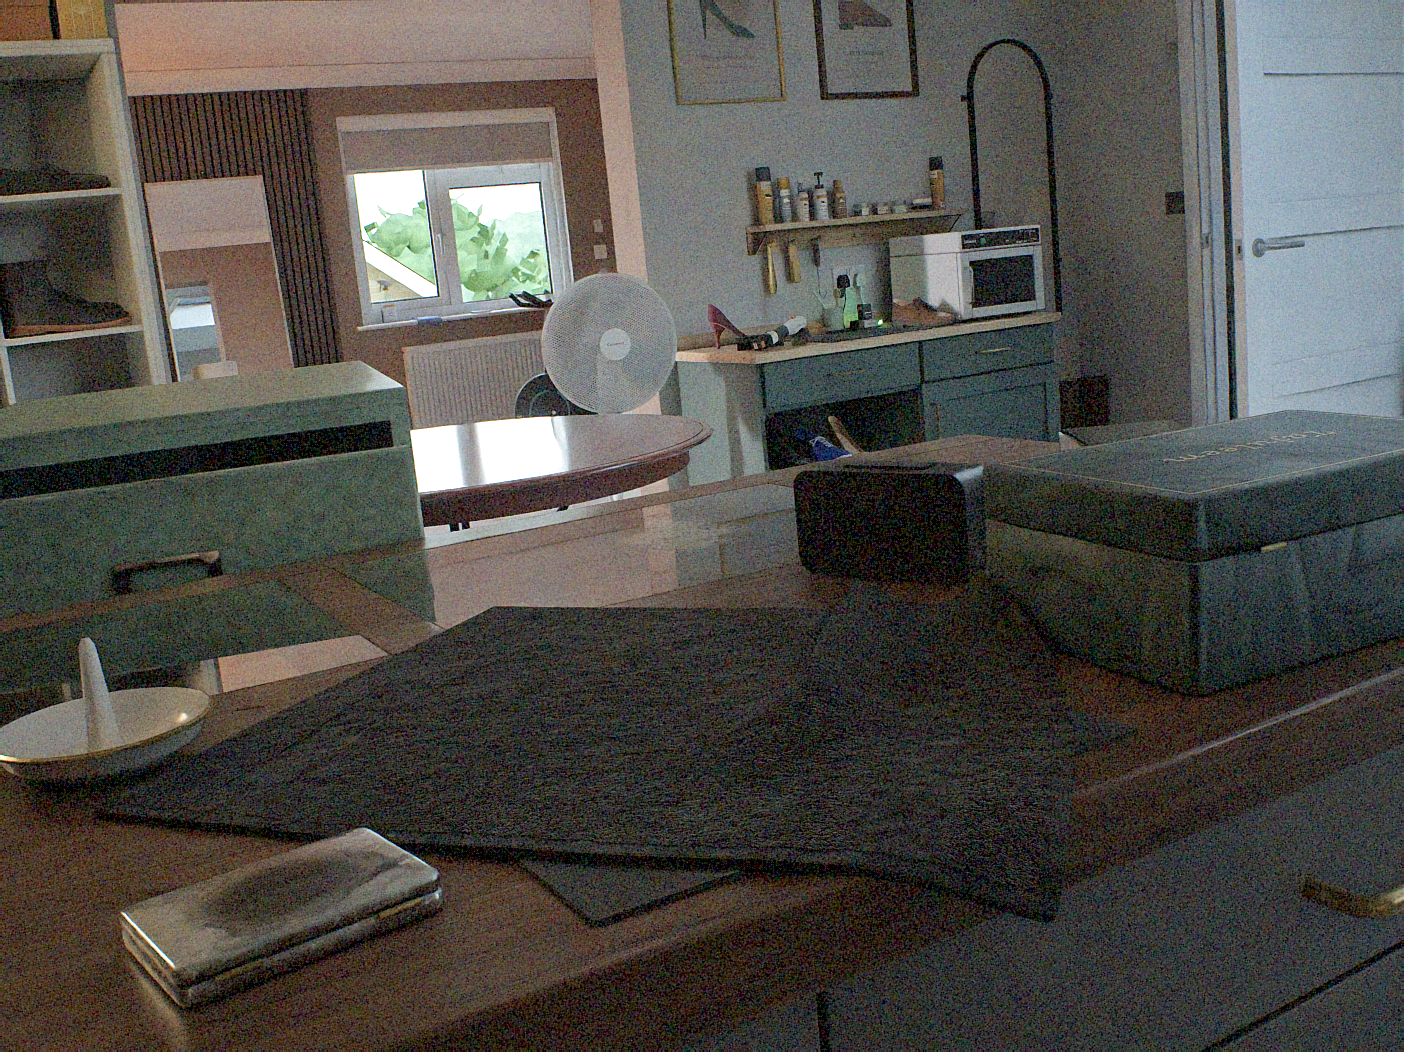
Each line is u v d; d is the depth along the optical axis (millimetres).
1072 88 5541
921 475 880
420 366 8335
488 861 535
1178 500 623
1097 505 674
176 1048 418
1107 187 5481
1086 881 553
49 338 3457
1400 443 700
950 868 495
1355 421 781
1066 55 5535
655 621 852
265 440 2054
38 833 606
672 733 641
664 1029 459
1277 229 3840
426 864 500
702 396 4686
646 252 4723
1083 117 5520
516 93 8514
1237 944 631
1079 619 701
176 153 7567
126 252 3594
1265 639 647
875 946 500
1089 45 5422
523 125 8616
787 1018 503
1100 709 634
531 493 2510
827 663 658
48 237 3794
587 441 2894
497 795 585
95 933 502
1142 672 664
